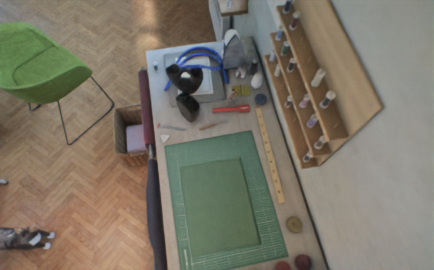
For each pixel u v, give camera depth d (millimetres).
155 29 2881
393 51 604
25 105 2487
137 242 2004
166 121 1404
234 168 1293
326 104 821
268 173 1289
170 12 2985
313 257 1139
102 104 2495
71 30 2866
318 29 872
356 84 726
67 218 2075
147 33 2857
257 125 1396
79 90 2557
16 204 2121
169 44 2797
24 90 1696
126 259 1957
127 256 1965
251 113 1426
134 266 1939
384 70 637
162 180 1273
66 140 2263
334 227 1014
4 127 2393
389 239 723
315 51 912
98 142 2337
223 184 1261
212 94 1461
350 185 858
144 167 2244
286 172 1291
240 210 1212
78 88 2567
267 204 1225
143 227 2048
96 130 2385
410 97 579
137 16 2957
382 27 625
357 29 707
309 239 1168
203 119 1410
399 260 705
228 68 1525
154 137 1465
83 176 2212
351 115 770
